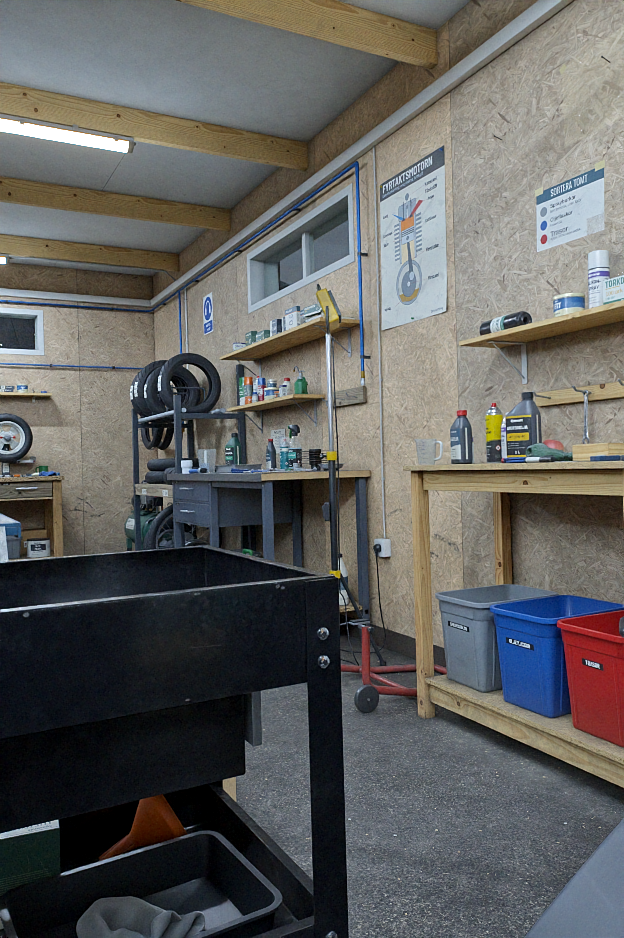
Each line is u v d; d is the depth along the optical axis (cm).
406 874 167.1
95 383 687.7
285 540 466.4
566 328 250.1
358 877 166.4
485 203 296.1
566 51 258.4
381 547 360.9
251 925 77.4
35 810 65.2
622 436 241.0
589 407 252.5
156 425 604.5
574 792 205.5
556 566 267.3
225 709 73.5
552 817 191.7
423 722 263.0
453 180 313.2
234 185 489.5
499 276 289.9
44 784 65.6
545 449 236.6
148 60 338.3
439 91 314.0
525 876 165.2
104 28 313.4
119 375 697.9
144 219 507.5
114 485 694.1
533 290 274.1
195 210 522.1
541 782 212.3
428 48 318.7
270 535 351.9
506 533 284.7
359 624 283.5
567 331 256.1
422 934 146.0
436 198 323.3
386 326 358.9
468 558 310.2
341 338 398.8
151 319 712.6
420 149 333.1
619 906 16.6
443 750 237.2
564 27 259.0
